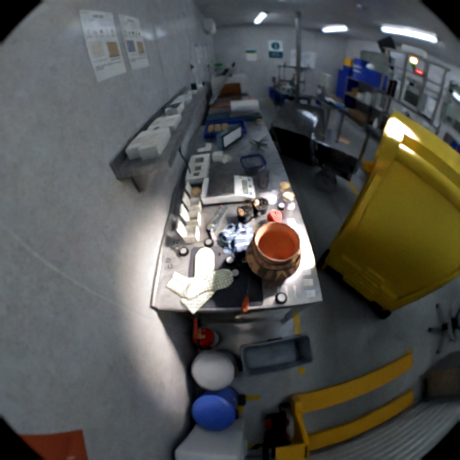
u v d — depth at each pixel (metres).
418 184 0.472
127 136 0.545
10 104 0.086
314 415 0.758
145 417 0.378
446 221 0.404
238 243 0.814
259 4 1.255
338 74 3.416
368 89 2.911
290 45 3.192
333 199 1.955
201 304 0.682
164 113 0.812
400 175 0.530
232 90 2.390
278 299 0.657
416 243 0.603
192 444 0.430
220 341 1.218
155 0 0.390
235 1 1.145
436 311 0.929
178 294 0.717
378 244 0.832
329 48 3.012
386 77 2.007
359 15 0.779
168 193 0.964
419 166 0.367
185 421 0.653
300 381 0.960
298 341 1.143
